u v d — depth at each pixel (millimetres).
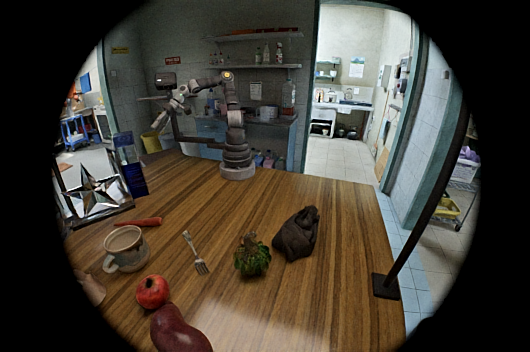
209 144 905
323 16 3745
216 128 2236
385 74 2911
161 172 902
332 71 4071
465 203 2125
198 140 913
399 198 1987
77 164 3065
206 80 764
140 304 329
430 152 1462
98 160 3216
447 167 248
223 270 448
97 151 3649
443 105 1293
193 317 346
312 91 2121
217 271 445
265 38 2020
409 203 1725
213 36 2025
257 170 934
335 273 442
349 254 492
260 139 2585
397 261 355
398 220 1893
